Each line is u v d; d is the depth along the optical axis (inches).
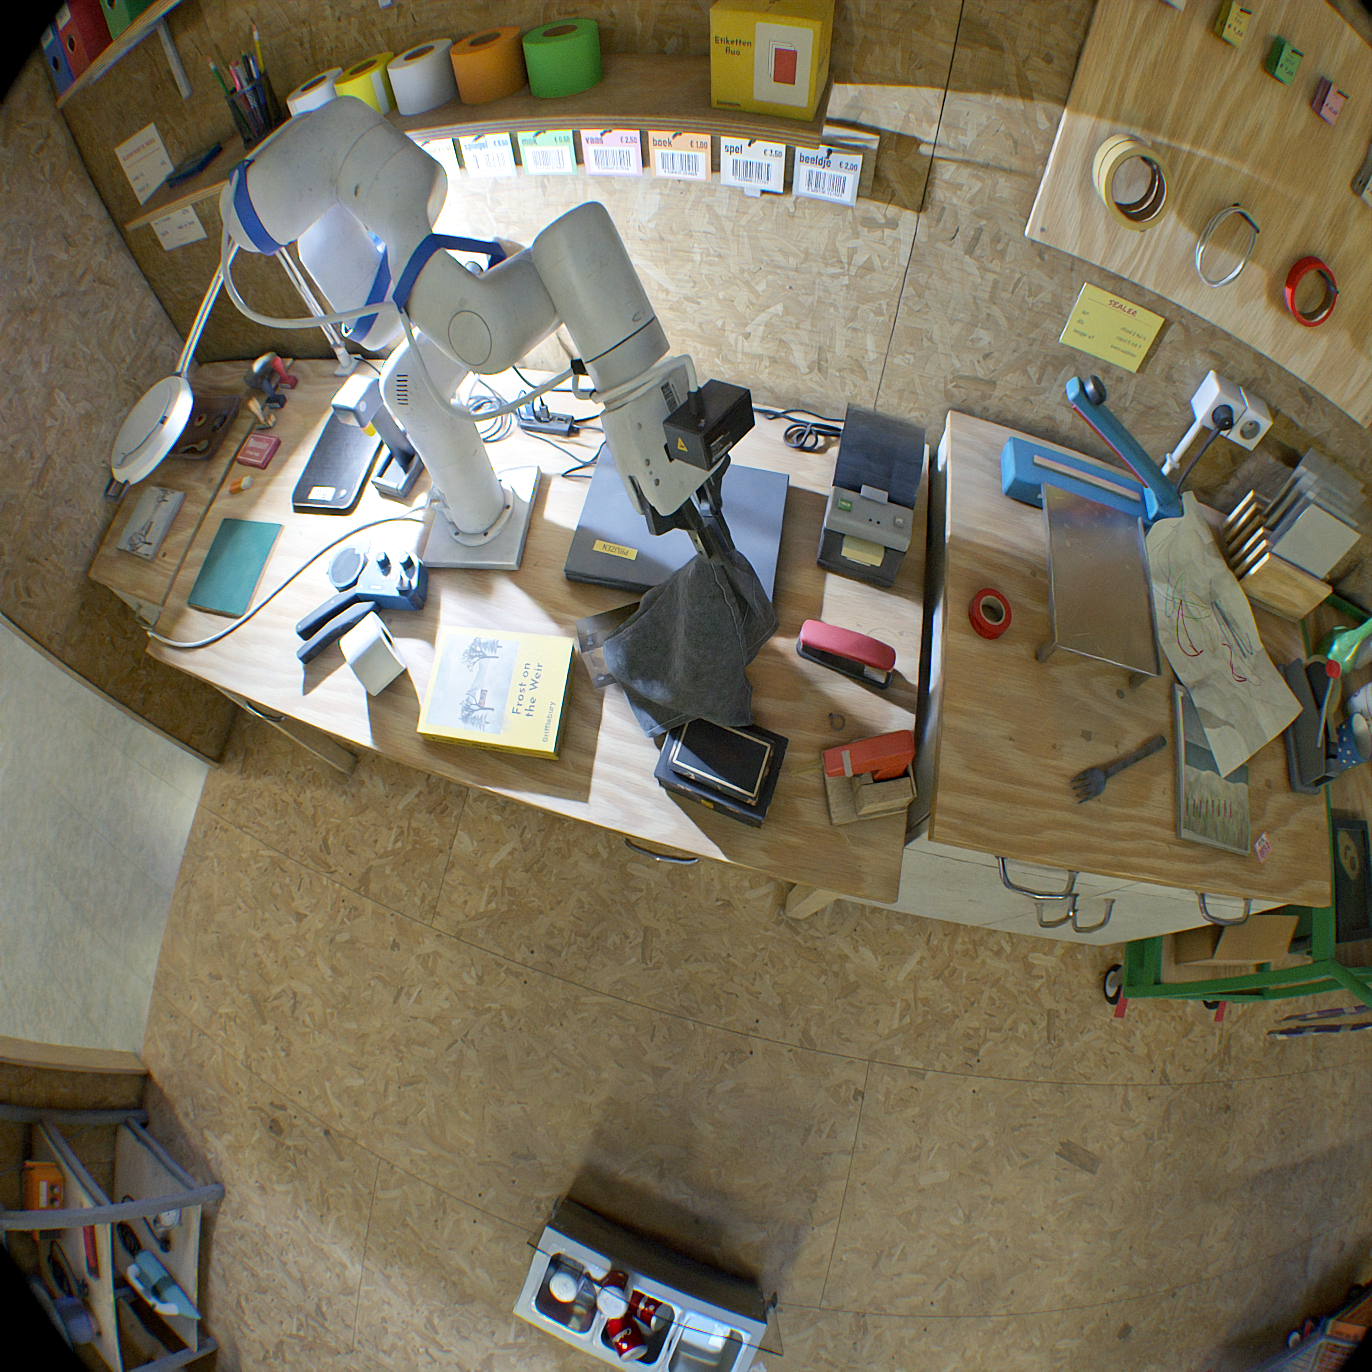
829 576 36.52
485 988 55.50
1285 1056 48.06
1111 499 32.83
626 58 23.49
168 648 35.17
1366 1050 45.35
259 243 16.04
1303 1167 41.46
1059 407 35.31
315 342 45.31
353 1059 51.96
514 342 17.50
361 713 33.39
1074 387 28.22
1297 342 22.91
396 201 16.17
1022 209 25.74
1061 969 55.32
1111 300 27.72
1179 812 27.39
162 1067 48.51
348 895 58.37
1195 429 31.35
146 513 39.70
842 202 28.10
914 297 32.52
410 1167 48.24
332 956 55.83
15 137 14.69
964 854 32.35
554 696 32.51
